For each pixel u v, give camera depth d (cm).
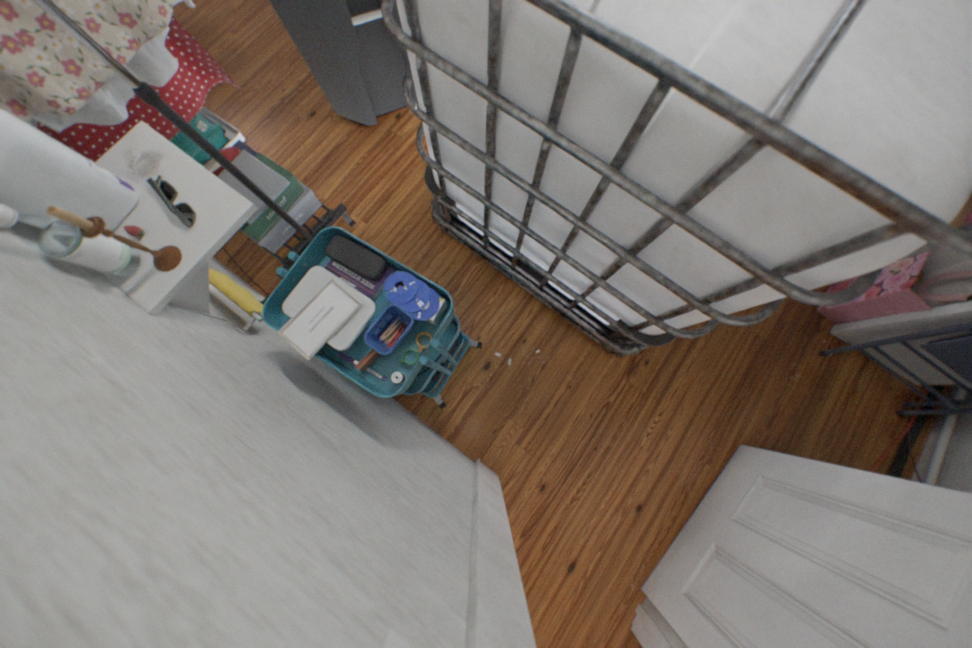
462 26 64.6
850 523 91.5
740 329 157.7
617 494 142.4
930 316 121.6
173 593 25.7
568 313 146.8
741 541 113.5
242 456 45.7
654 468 144.7
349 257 84.1
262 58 189.8
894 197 40.3
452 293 160.9
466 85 71.8
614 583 135.4
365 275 83.3
